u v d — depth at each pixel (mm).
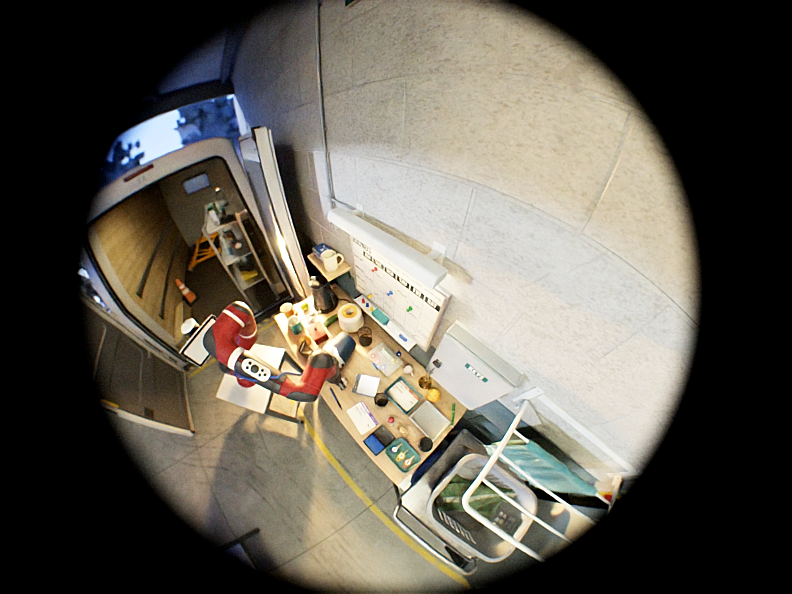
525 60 148
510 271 395
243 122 1567
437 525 432
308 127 679
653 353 176
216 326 535
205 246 3380
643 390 198
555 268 309
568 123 169
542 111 187
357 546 731
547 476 391
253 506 822
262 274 2136
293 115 713
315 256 1098
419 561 643
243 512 758
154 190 1959
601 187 183
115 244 892
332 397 866
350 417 802
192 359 631
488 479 644
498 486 609
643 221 146
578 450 392
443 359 659
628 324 215
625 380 236
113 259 845
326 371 642
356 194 689
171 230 2590
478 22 140
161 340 1302
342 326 1096
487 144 289
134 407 611
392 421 734
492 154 294
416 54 249
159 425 760
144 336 1096
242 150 961
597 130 142
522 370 487
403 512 948
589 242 237
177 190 2578
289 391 546
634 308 199
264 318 2178
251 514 767
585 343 305
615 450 267
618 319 231
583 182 201
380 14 208
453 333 583
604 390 286
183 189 2675
